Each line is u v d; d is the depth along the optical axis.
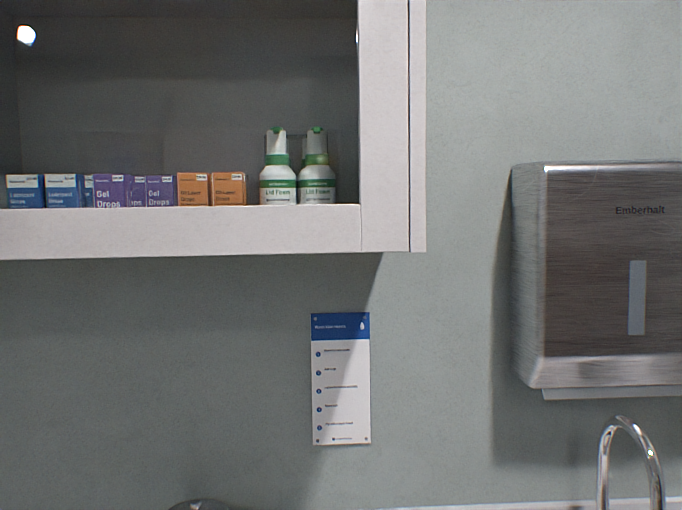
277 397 1.064
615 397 1.017
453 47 1.031
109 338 1.037
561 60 1.045
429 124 1.040
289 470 1.077
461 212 1.057
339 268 1.051
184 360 1.048
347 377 1.064
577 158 1.061
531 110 1.049
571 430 1.104
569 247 0.939
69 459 1.050
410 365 1.075
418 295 1.065
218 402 1.058
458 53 1.033
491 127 1.047
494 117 1.046
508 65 1.040
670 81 1.060
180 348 1.046
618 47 1.049
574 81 1.049
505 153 1.053
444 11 1.025
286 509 1.083
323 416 1.067
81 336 1.033
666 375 0.994
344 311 1.059
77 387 1.041
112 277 1.028
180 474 1.065
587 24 1.042
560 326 0.949
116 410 1.048
